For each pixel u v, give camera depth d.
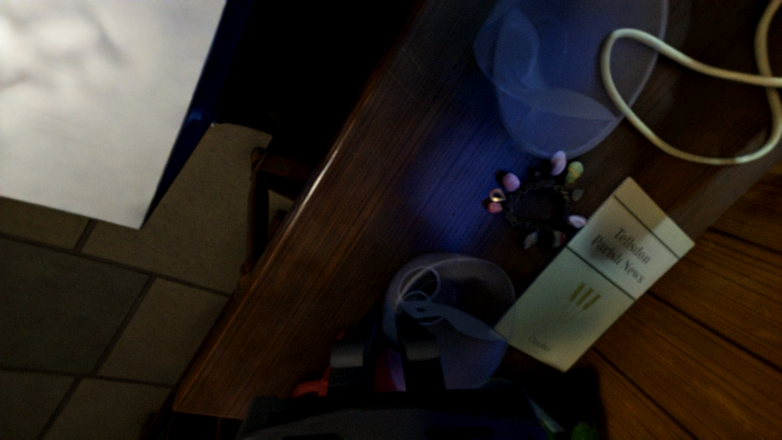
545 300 0.395
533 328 0.408
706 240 0.442
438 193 0.305
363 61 0.780
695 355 0.409
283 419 0.193
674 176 0.376
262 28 0.869
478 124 0.289
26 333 1.002
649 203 0.378
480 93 0.279
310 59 0.923
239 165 0.976
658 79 0.322
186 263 1.044
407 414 0.170
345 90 0.793
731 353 0.391
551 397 0.499
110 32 0.294
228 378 0.317
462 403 0.187
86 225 0.936
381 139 0.271
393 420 0.172
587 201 0.358
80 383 1.100
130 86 0.310
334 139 0.271
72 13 0.285
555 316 0.410
